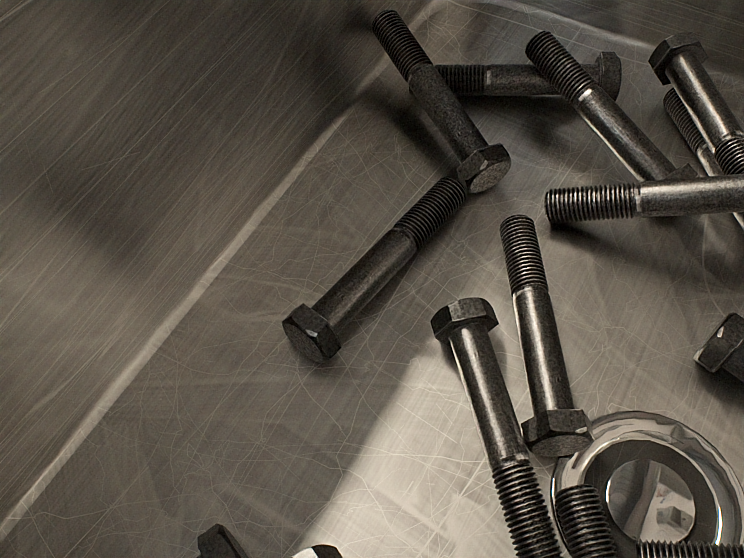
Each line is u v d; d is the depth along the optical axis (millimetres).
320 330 340
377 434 344
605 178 425
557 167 430
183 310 380
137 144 304
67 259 295
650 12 463
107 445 343
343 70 439
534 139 442
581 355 365
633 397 353
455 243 402
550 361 337
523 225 384
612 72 431
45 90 252
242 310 381
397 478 333
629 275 389
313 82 413
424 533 320
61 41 250
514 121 450
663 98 459
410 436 343
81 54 260
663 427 343
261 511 326
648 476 329
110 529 322
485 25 497
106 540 320
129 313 346
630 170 407
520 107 456
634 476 329
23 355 294
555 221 402
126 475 335
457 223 409
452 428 345
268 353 367
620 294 383
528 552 300
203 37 314
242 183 389
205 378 360
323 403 353
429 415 349
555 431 312
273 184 418
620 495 325
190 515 325
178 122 322
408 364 363
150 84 297
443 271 392
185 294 381
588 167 429
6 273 269
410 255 382
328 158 435
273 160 408
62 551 318
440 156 435
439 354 366
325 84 426
